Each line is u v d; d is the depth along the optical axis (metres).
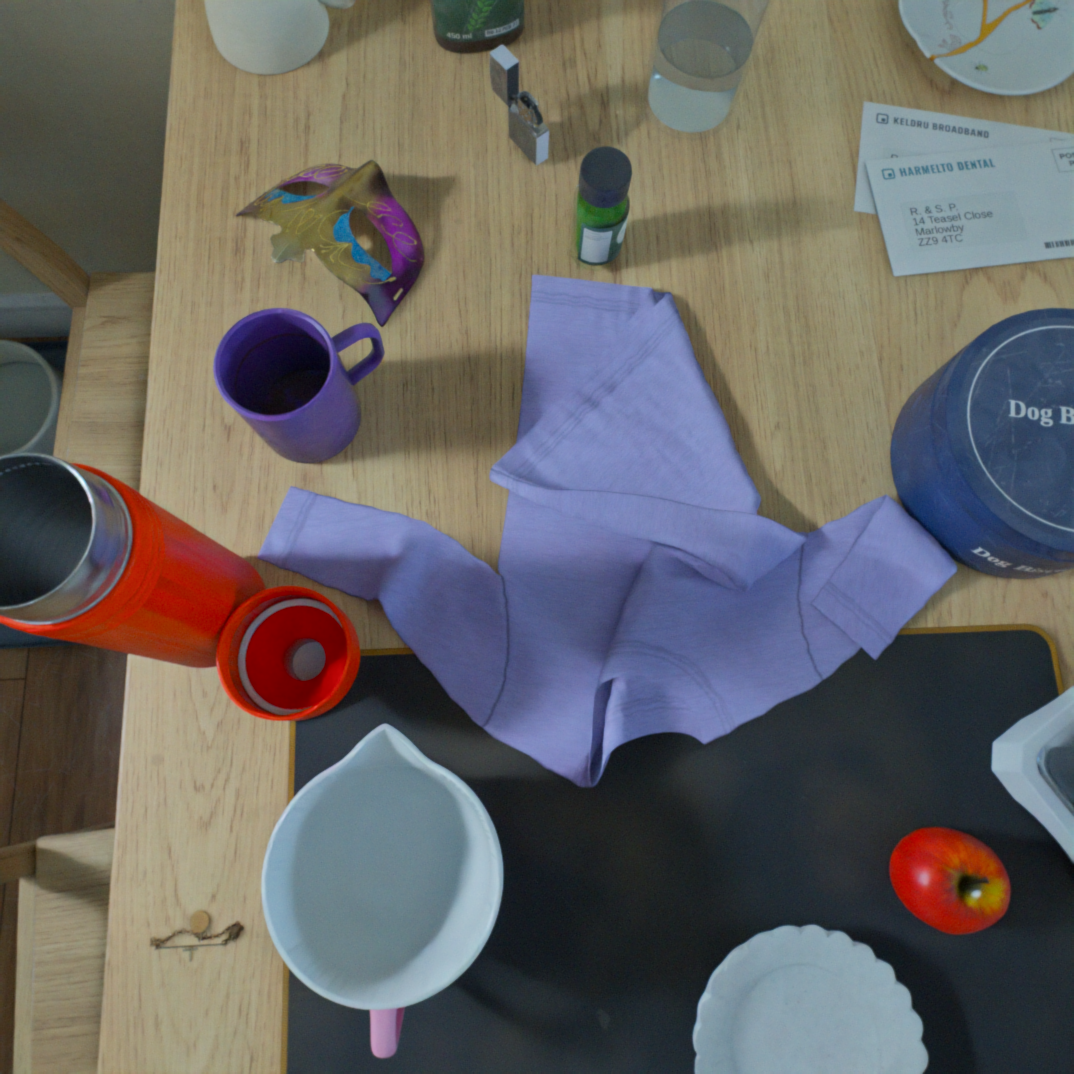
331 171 0.653
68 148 1.021
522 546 0.610
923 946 0.550
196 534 0.483
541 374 0.642
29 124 0.979
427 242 0.670
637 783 0.572
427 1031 0.534
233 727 0.579
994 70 0.707
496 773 0.572
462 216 0.676
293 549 0.607
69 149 1.023
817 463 0.632
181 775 0.571
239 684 0.526
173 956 0.544
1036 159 0.693
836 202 0.685
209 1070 0.529
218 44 0.696
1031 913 0.556
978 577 0.613
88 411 0.948
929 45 0.703
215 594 0.489
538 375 0.642
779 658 0.591
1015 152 0.695
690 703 0.582
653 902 0.554
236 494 0.618
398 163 0.686
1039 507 0.536
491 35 0.696
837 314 0.661
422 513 0.617
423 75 0.707
